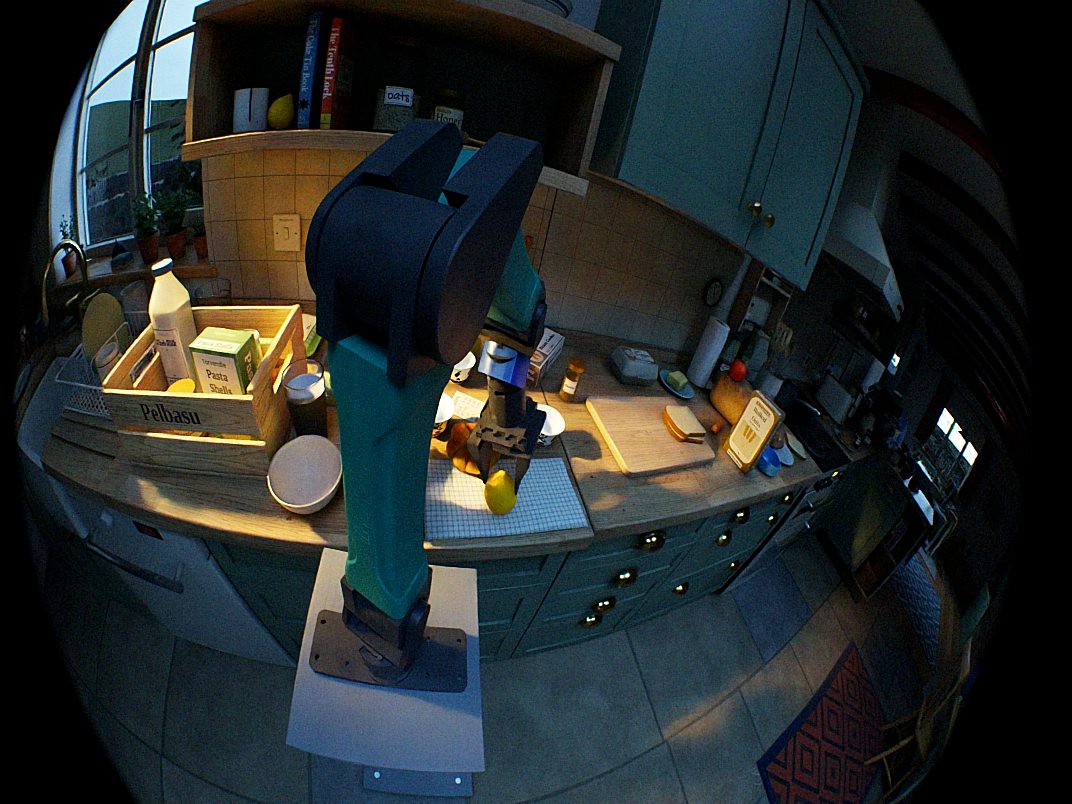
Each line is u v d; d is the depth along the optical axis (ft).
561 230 2.865
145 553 1.181
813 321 4.529
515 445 1.524
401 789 2.197
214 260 2.044
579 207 2.781
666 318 3.681
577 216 2.824
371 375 0.484
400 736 0.840
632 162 1.707
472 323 0.528
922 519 3.411
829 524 6.231
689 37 1.322
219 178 1.728
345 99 1.582
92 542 0.816
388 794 2.129
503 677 3.501
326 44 1.269
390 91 1.558
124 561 0.978
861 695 3.060
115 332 1.221
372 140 1.437
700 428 2.747
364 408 0.513
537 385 2.829
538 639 3.229
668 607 4.103
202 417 1.117
